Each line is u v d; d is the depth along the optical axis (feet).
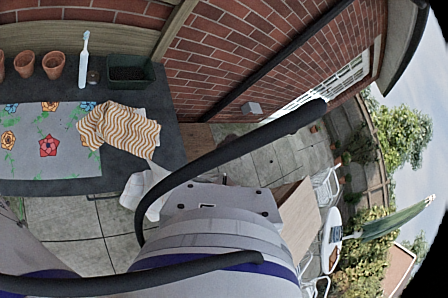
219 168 5.995
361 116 12.011
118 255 3.306
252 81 3.993
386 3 1.311
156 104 2.302
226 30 2.634
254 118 7.536
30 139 1.307
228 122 7.108
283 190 4.451
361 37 2.947
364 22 2.316
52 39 1.623
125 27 1.949
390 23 1.837
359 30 2.660
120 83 1.946
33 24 1.270
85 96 1.838
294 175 8.338
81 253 2.871
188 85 3.963
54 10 1.398
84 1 1.504
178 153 2.155
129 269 0.206
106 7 1.718
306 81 5.185
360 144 11.836
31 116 1.389
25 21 1.265
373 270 3.448
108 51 2.224
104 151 1.715
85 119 1.702
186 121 5.902
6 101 1.235
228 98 4.667
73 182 1.414
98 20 1.852
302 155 9.762
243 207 0.469
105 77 2.078
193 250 0.197
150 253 0.219
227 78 4.063
